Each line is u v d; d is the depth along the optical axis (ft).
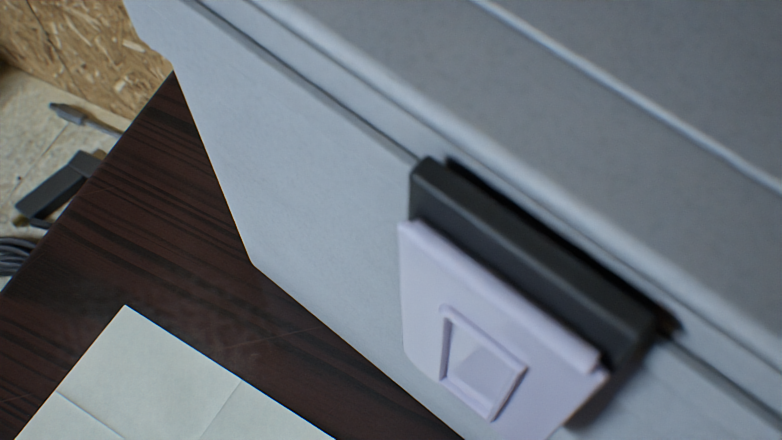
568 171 0.666
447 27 0.732
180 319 1.642
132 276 1.684
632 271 0.648
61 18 4.272
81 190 1.776
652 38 0.714
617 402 0.892
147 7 0.935
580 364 0.679
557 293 0.665
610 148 0.676
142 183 1.782
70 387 1.578
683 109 0.681
